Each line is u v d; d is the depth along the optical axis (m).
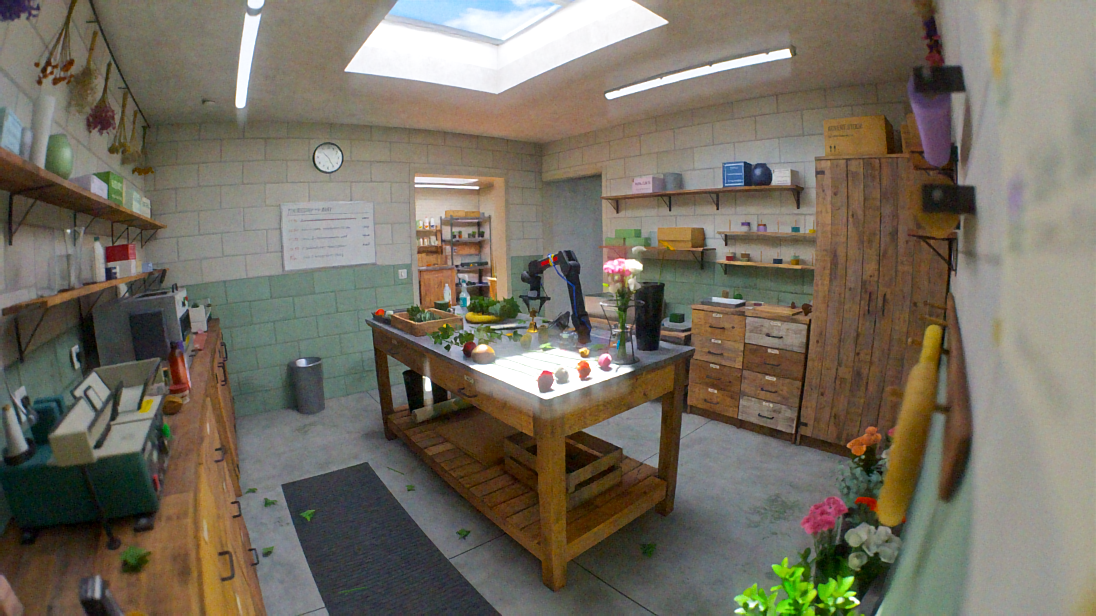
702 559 1.730
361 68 2.419
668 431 2.017
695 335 3.252
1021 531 0.106
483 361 1.826
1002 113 0.214
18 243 0.586
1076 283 0.086
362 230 3.787
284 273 3.363
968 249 0.742
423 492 2.327
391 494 2.277
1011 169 0.209
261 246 3.196
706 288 3.675
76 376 1.029
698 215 3.640
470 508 2.192
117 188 1.284
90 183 0.935
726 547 1.791
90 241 1.297
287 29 1.667
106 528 0.453
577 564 1.757
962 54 0.471
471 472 2.175
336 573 1.586
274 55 1.913
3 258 0.494
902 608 0.415
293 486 2.242
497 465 2.254
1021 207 0.185
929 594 0.271
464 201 9.276
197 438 0.981
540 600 1.538
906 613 0.356
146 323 1.296
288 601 1.363
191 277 2.809
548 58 2.653
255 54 1.835
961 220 1.022
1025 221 0.175
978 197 0.518
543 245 5.261
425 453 2.401
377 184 3.838
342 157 3.540
